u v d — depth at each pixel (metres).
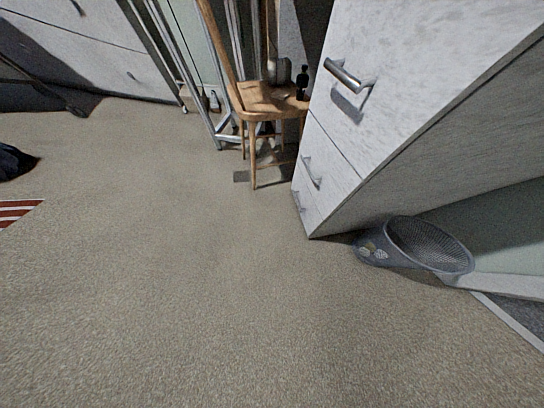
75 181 0.851
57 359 0.490
